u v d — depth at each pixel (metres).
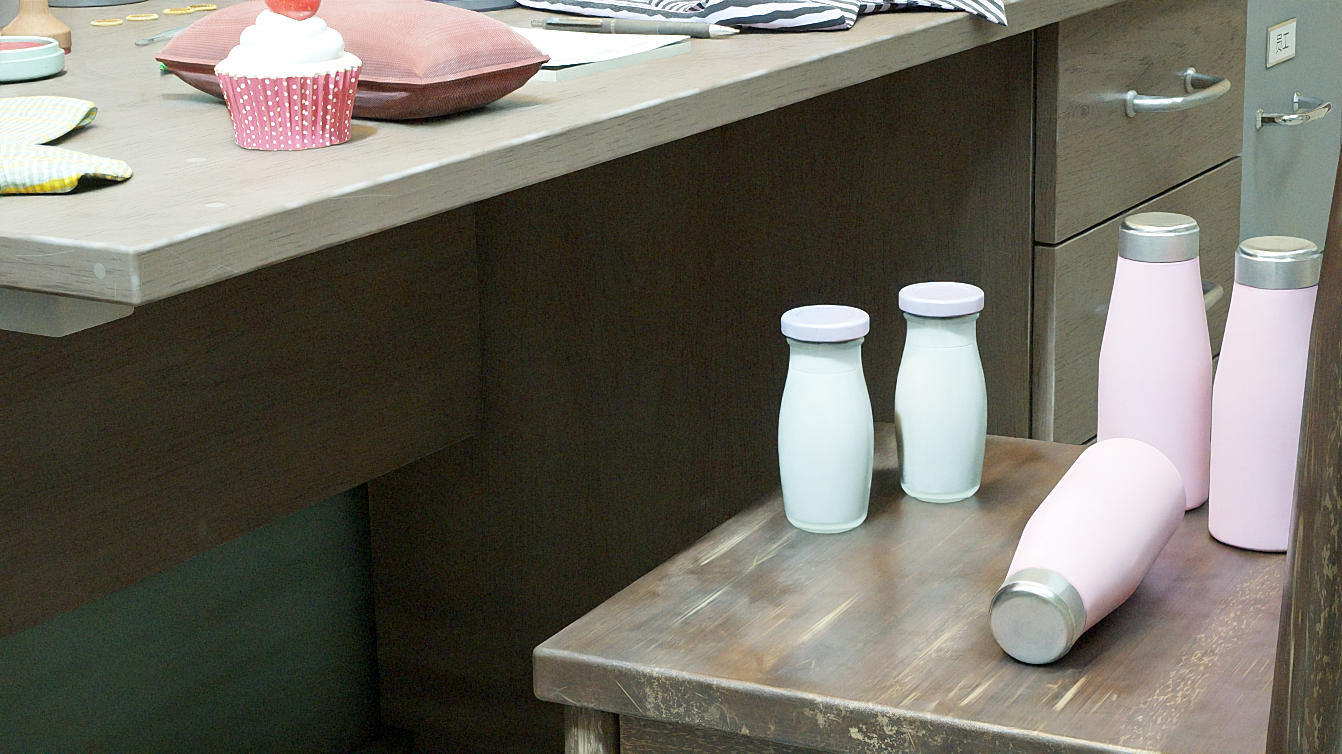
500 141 1.239
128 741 2.108
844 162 1.965
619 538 2.160
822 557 1.463
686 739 1.327
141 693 2.115
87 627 2.050
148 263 1.032
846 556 1.464
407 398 2.107
